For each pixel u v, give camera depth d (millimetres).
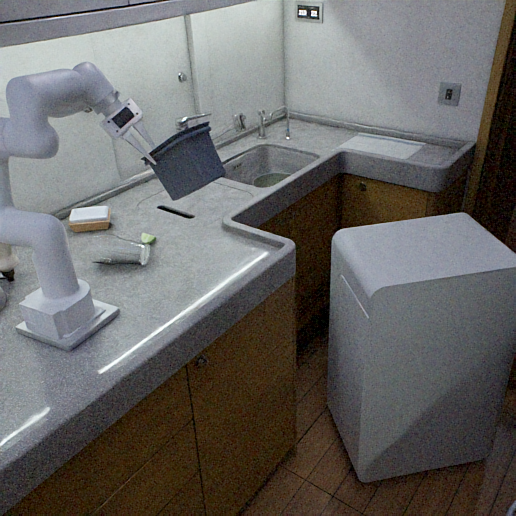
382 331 1726
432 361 1846
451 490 2088
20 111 1184
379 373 1819
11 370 1305
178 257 1712
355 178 2427
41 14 1516
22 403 1217
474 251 1791
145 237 1779
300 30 2637
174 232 1849
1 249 1541
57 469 1177
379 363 1795
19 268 1675
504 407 2421
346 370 1995
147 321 1443
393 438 2003
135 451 1368
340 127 2715
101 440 1257
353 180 2437
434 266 1721
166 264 1678
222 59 2392
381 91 2539
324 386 2530
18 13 1470
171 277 1617
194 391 1499
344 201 2515
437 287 1684
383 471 2086
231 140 2559
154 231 1857
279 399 1950
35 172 1832
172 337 1338
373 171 2343
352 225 2550
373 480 2099
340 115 2710
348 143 2525
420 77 2415
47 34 1542
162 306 1497
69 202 1964
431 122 2472
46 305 1352
